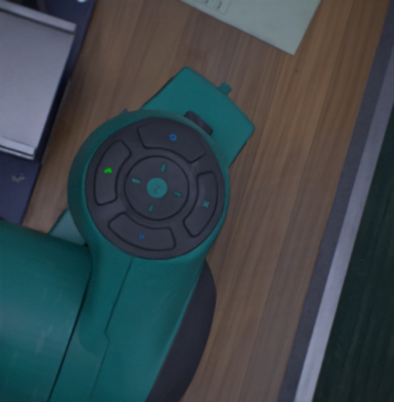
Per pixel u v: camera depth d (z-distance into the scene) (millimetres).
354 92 960
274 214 937
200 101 602
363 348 1777
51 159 934
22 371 475
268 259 930
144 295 460
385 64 1869
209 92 605
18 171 916
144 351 475
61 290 479
